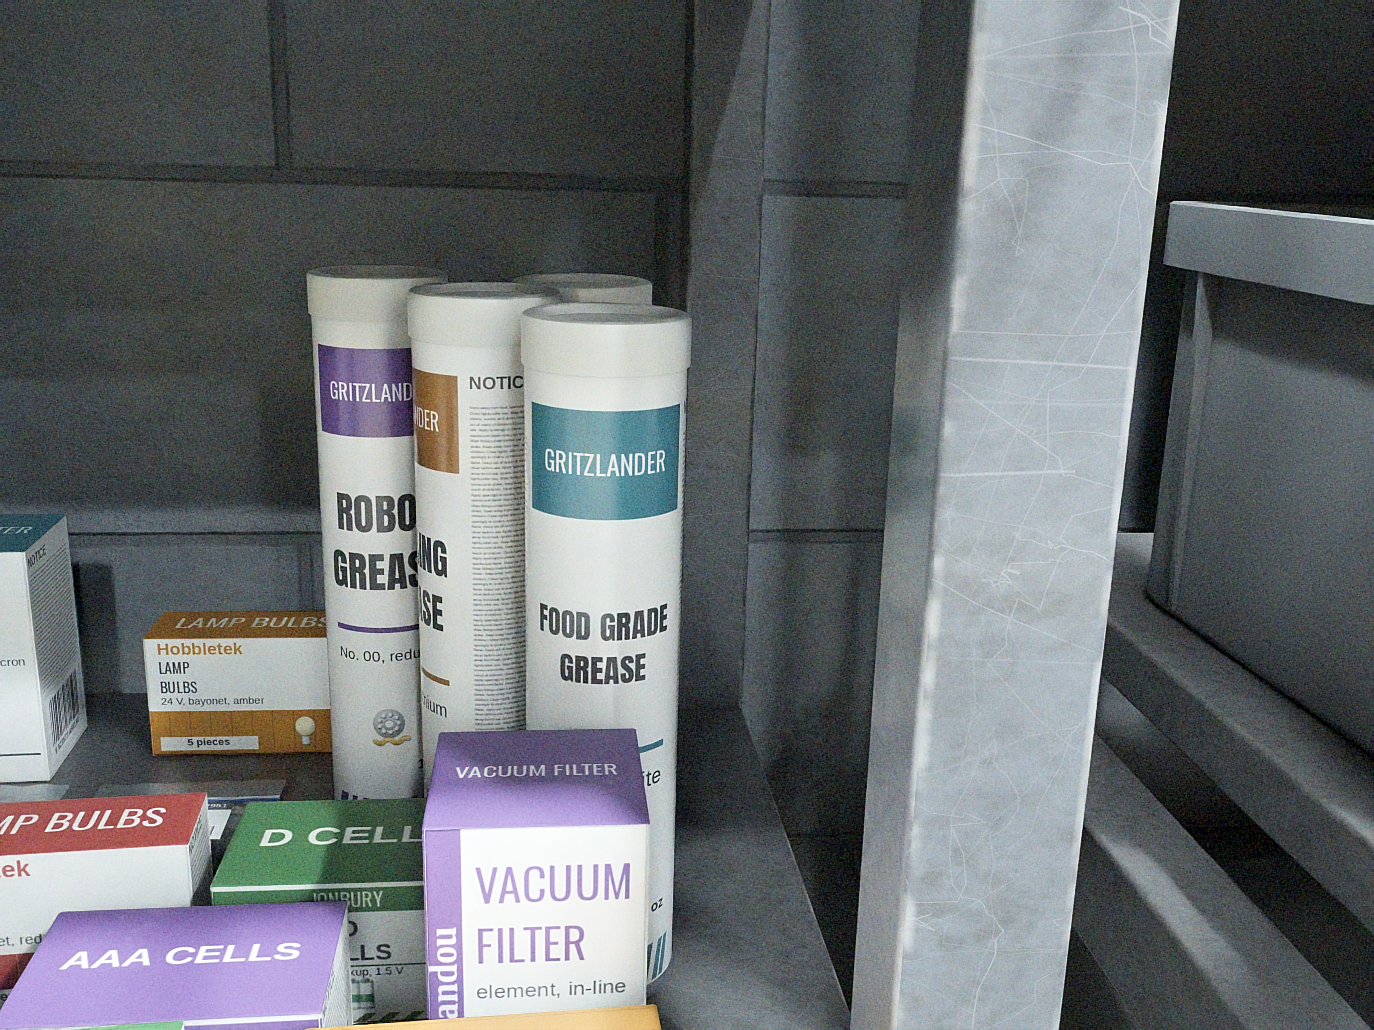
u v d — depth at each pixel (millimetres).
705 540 680
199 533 761
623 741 412
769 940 502
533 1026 357
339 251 728
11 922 440
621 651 426
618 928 372
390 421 515
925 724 253
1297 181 777
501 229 735
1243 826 891
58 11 681
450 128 717
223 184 712
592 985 376
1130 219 231
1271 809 487
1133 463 813
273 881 433
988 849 261
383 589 532
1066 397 238
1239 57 754
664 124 729
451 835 359
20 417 733
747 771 636
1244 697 540
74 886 440
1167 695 568
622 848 365
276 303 732
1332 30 756
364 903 437
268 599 776
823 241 756
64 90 691
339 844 456
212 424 746
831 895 795
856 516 802
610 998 378
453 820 362
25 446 738
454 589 476
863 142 744
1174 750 870
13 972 445
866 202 753
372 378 509
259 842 457
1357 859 436
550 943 371
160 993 376
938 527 243
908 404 258
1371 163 779
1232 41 751
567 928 370
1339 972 735
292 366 742
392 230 728
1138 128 227
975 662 250
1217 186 773
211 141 706
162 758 632
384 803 485
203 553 765
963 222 228
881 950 280
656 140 731
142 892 445
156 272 721
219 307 729
